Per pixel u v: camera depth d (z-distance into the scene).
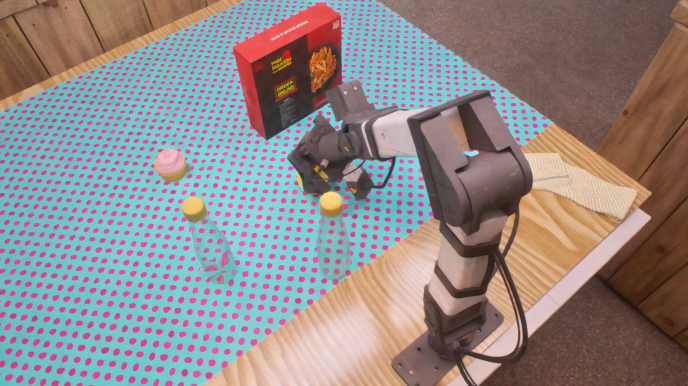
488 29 2.405
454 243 0.585
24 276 0.900
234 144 1.071
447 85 1.165
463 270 0.611
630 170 1.329
